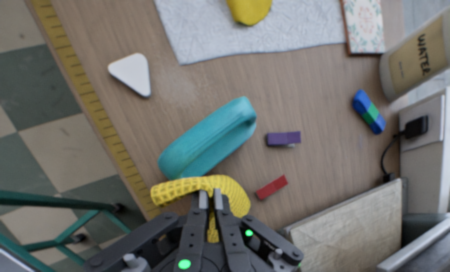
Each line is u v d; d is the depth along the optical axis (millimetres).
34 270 269
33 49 561
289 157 288
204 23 189
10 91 570
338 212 274
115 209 789
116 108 182
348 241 303
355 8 249
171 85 197
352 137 330
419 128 320
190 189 132
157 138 208
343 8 244
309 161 306
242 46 213
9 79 557
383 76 310
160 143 210
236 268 83
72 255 686
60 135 683
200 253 86
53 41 142
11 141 616
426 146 346
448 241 189
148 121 199
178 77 197
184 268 75
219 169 249
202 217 112
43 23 134
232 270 81
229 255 87
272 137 259
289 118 269
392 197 321
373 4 259
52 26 138
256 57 225
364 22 262
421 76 273
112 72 167
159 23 173
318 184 328
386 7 278
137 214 902
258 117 250
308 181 317
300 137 263
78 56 155
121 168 200
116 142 191
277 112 259
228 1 185
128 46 169
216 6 188
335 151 323
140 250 87
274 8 213
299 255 112
